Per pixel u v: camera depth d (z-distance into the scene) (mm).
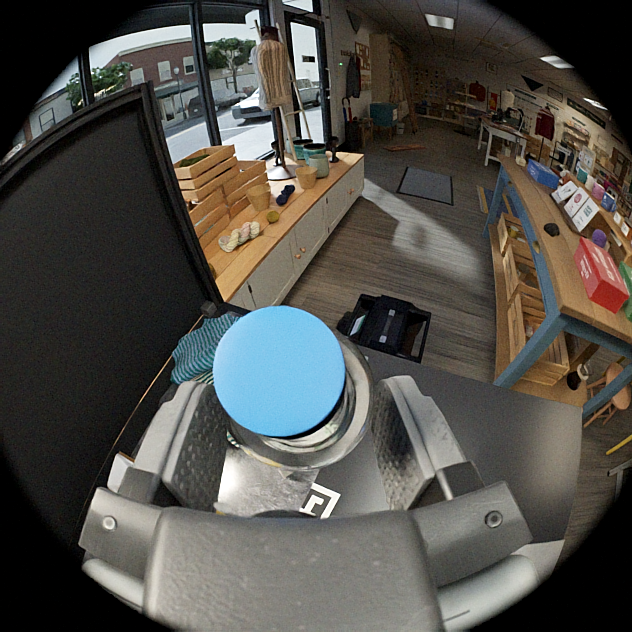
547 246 714
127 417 465
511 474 348
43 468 220
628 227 517
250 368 51
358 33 2685
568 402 890
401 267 1820
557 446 353
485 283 1681
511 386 941
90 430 362
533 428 397
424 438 65
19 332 206
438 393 487
